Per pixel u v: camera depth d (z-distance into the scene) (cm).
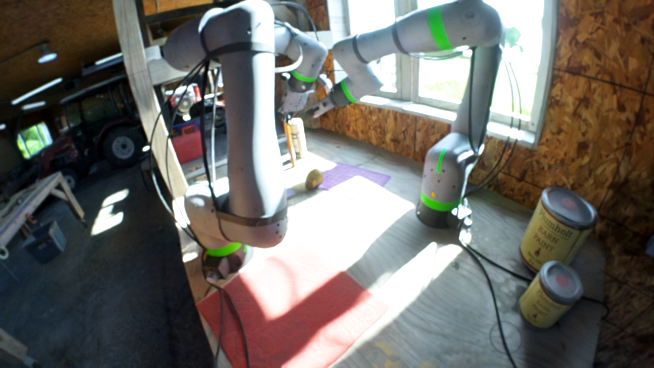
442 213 66.9
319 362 39.4
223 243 57.4
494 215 70.0
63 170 330.9
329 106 87.4
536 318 34.7
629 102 31.9
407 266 58.7
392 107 106.8
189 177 115.7
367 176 100.0
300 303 52.4
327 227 75.6
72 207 221.4
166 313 143.8
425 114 93.8
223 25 34.2
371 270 59.2
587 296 36.2
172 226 240.2
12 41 81.6
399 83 111.2
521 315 39.0
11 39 78.4
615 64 31.7
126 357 106.1
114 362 100.2
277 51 73.3
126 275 174.4
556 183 59.0
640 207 35.0
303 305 51.8
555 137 55.0
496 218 68.6
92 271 174.5
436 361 36.4
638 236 36.2
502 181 77.0
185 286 168.0
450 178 60.4
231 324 47.4
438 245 63.3
